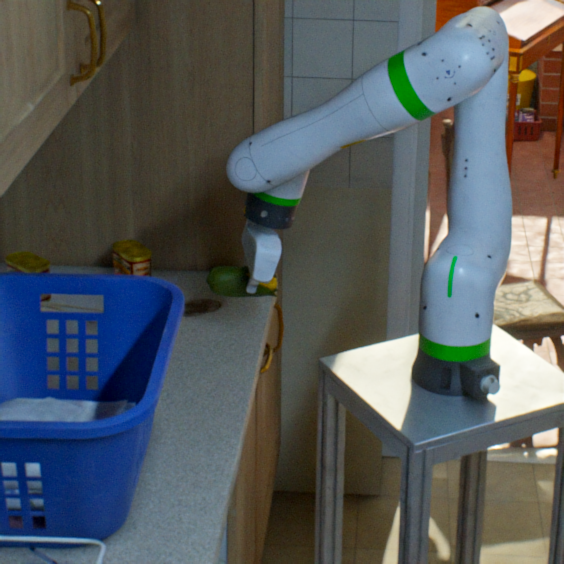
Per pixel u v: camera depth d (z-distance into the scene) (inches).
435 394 97.80
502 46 94.87
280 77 131.04
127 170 116.50
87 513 80.68
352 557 141.12
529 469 157.54
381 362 102.06
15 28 77.04
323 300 143.90
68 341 106.25
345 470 150.86
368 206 140.08
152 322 94.84
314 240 141.59
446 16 217.86
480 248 98.02
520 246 218.41
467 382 96.67
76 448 77.98
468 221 101.38
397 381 99.41
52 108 85.75
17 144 78.16
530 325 161.24
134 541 82.66
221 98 114.01
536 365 102.32
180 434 94.14
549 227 226.23
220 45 112.45
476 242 98.58
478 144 99.81
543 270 209.91
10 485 82.99
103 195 117.36
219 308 112.60
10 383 96.00
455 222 102.17
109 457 79.14
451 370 97.68
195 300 113.84
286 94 136.29
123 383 96.29
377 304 143.84
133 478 83.24
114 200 117.49
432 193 239.37
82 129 115.38
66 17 88.44
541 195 239.96
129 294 95.16
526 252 216.22
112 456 79.26
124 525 84.15
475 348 97.13
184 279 117.70
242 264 119.13
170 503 86.44
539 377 100.60
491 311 97.29
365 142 137.73
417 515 93.63
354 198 139.84
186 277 118.09
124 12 106.92
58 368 102.19
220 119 114.65
